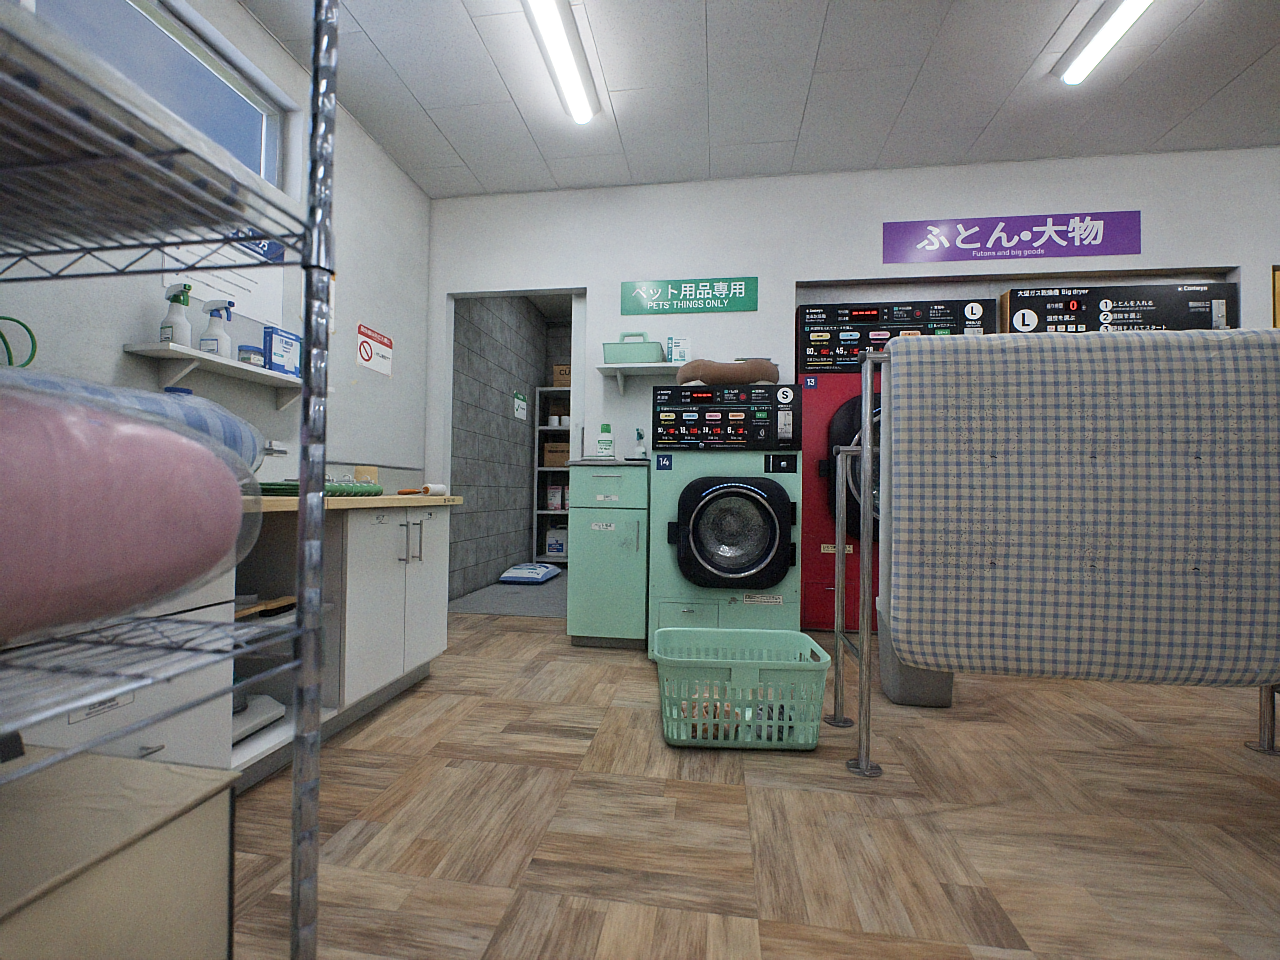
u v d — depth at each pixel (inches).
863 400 59.99
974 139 108.60
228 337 73.44
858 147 111.92
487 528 170.03
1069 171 113.33
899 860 44.55
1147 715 75.05
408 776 56.58
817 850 45.72
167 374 68.93
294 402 91.71
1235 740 67.32
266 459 86.12
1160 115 100.46
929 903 39.80
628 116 103.82
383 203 115.18
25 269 55.37
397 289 120.76
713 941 36.20
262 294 84.66
